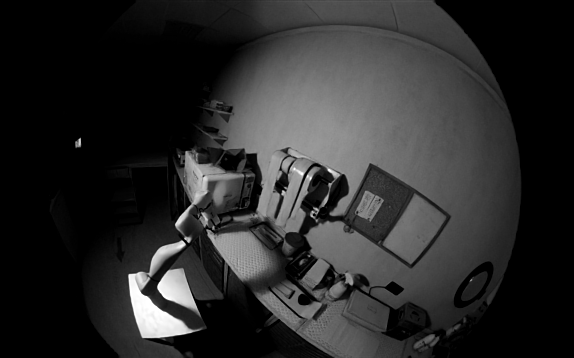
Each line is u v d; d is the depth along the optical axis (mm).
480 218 261
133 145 3390
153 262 390
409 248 609
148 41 678
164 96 2437
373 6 253
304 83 925
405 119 569
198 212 644
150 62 1558
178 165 1694
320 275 832
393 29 367
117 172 992
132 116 3390
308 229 1071
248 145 1393
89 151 965
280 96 1078
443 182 469
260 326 828
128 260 933
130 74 1306
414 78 455
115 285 543
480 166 261
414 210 593
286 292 767
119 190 1221
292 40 899
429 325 352
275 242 1136
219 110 1434
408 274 603
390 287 671
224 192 1036
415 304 520
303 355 556
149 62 1536
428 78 390
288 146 1095
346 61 695
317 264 915
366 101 692
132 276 475
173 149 2025
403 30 314
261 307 714
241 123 1434
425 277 514
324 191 916
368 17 383
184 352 465
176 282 657
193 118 2508
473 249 272
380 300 716
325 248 994
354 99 735
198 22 675
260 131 1266
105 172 841
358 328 564
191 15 504
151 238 1416
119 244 987
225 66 1609
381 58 544
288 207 879
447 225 450
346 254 892
